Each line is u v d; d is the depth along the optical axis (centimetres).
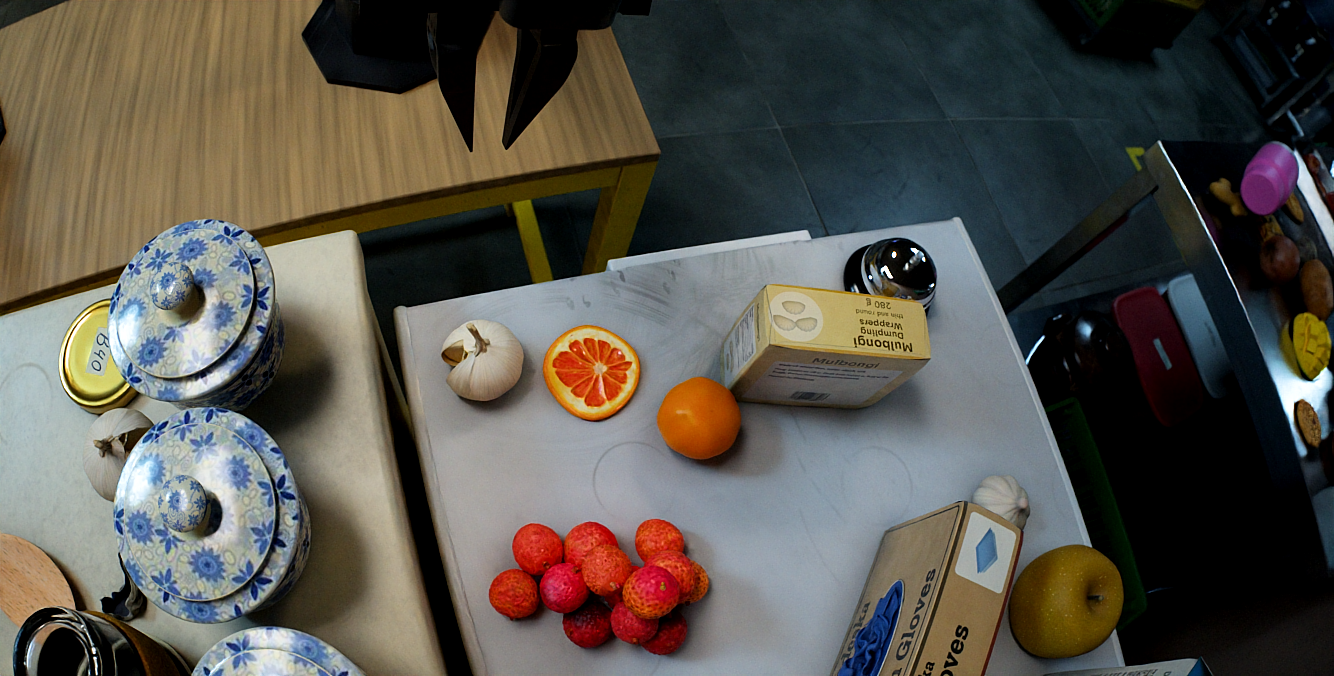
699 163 175.1
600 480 53.0
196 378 33.5
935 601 42.1
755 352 49.9
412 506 55.9
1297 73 256.1
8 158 55.3
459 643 67.5
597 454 53.8
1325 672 47.5
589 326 56.9
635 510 52.7
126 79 62.5
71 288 53.8
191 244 35.6
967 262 69.2
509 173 67.6
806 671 50.4
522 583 45.9
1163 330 143.4
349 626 38.0
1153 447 149.3
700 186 172.3
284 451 41.0
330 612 38.0
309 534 36.8
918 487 58.3
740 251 63.5
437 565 67.8
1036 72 228.8
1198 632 85.9
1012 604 53.8
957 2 234.2
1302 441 72.6
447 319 55.3
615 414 55.3
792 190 178.1
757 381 53.5
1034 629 50.4
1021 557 57.8
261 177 61.8
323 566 39.0
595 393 55.1
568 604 44.7
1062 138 216.5
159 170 59.5
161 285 32.2
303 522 35.6
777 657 50.4
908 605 45.1
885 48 210.8
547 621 48.1
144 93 62.3
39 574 32.3
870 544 55.4
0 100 57.4
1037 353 136.2
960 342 65.1
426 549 59.2
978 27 230.6
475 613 47.2
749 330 51.5
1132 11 236.1
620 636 44.4
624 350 56.7
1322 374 79.7
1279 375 75.9
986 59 223.1
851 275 63.6
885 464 58.5
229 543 30.2
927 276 60.7
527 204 144.4
